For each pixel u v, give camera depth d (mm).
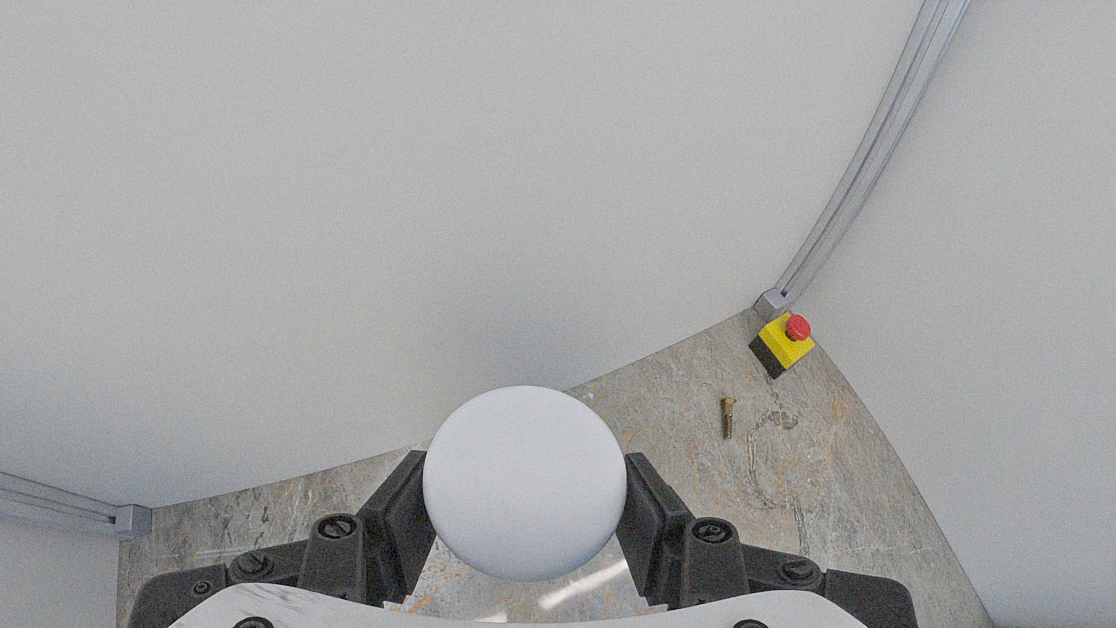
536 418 100
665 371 434
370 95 106
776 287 499
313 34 78
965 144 175
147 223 83
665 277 310
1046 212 111
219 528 241
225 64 67
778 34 144
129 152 62
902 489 298
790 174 271
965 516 207
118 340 101
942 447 259
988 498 180
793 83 181
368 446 316
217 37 59
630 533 84
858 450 349
